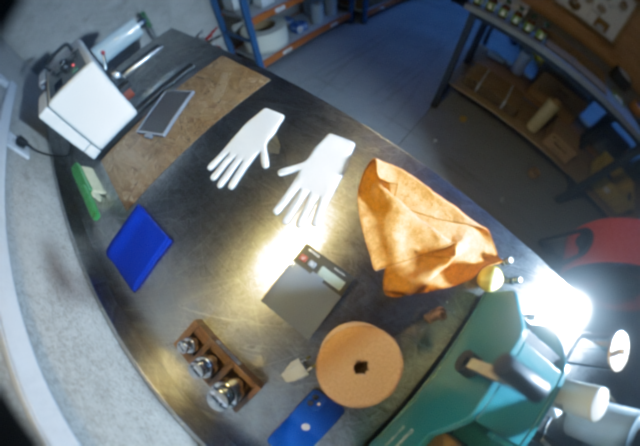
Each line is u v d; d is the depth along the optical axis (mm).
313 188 481
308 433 316
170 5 1086
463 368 256
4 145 267
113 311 357
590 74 706
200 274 425
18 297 175
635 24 503
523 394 136
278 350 378
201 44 709
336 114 556
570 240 918
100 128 488
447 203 459
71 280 315
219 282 420
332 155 508
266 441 313
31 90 537
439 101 1625
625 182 1084
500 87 1390
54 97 333
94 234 453
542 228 1261
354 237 450
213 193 486
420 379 354
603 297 882
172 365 359
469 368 246
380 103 1606
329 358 310
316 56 1818
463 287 411
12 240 216
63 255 335
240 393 304
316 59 1801
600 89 671
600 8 598
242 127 543
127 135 560
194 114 571
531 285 404
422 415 272
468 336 339
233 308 404
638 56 601
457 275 417
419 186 475
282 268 430
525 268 417
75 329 248
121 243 431
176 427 262
